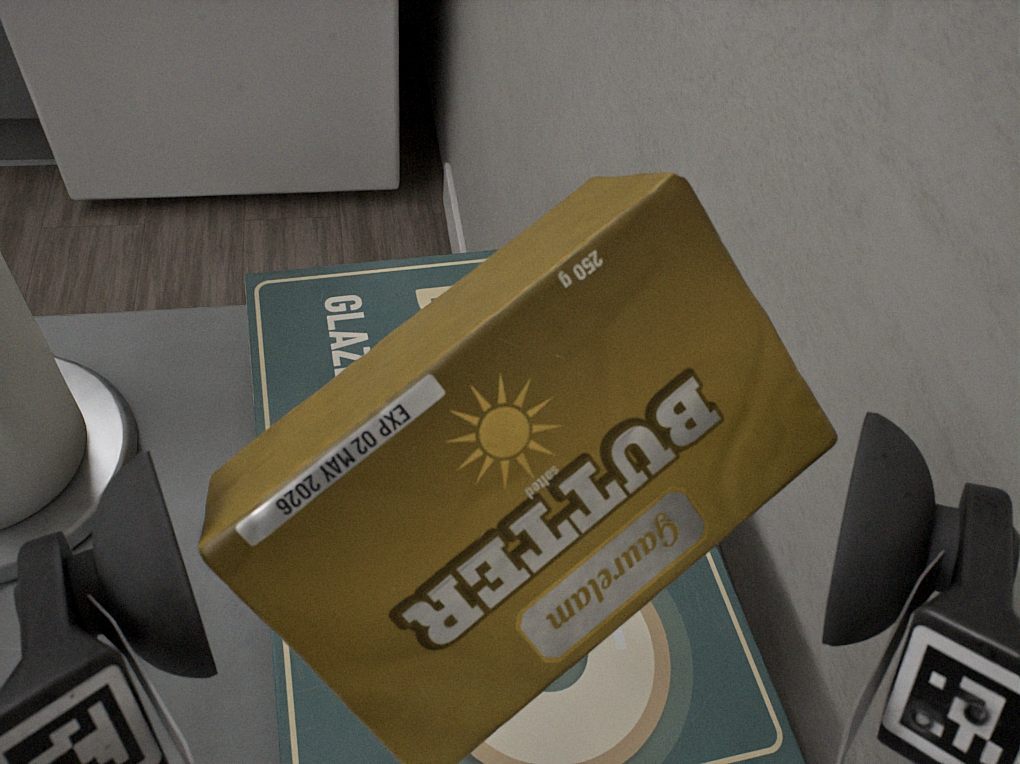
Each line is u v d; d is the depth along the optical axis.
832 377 0.386
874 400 0.356
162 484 0.475
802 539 0.423
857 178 0.357
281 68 1.440
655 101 0.576
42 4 1.296
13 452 0.408
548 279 0.140
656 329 0.147
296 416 0.164
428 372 0.138
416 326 0.164
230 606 0.437
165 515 0.134
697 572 0.389
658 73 0.567
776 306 0.432
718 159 0.487
